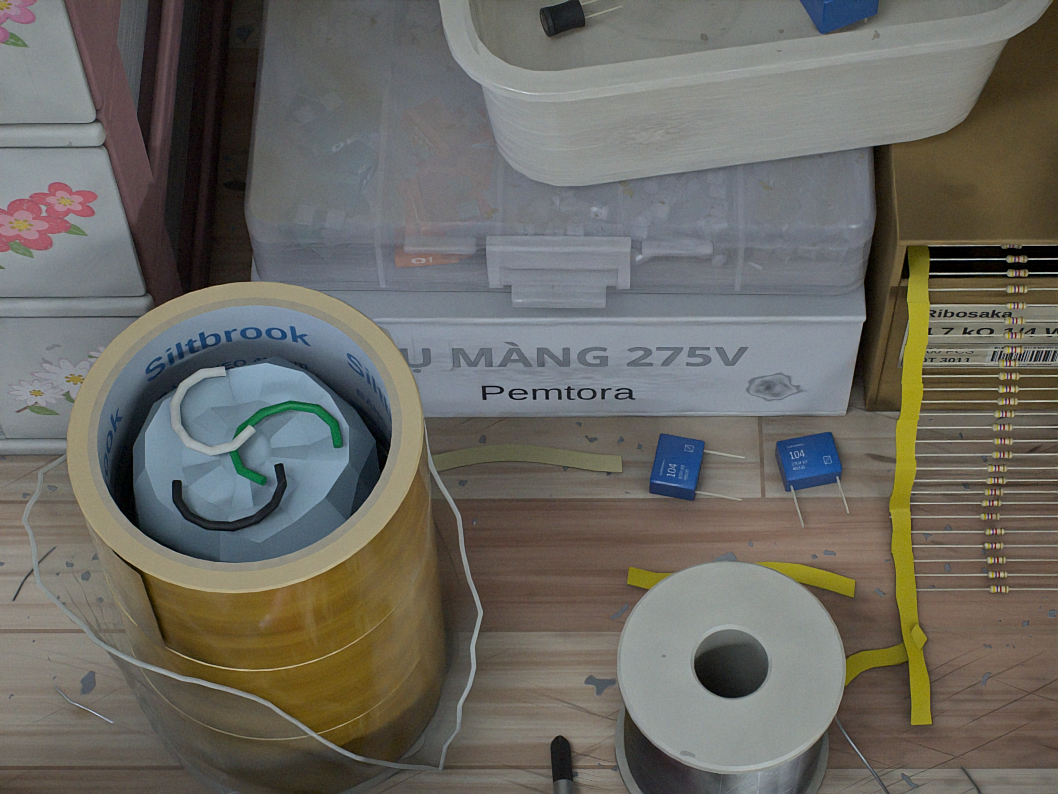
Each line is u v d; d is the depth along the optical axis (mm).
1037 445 801
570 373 784
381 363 652
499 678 764
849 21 744
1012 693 759
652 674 697
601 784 747
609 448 803
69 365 757
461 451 803
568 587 779
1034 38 757
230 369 665
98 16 647
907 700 758
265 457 649
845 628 770
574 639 770
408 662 705
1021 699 757
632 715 692
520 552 785
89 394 649
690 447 793
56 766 753
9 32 616
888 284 745
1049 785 744
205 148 844
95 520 630
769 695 693
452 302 754
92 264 709
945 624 770
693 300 753
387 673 696
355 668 679
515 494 795
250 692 674
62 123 652
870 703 758
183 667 672
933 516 786
